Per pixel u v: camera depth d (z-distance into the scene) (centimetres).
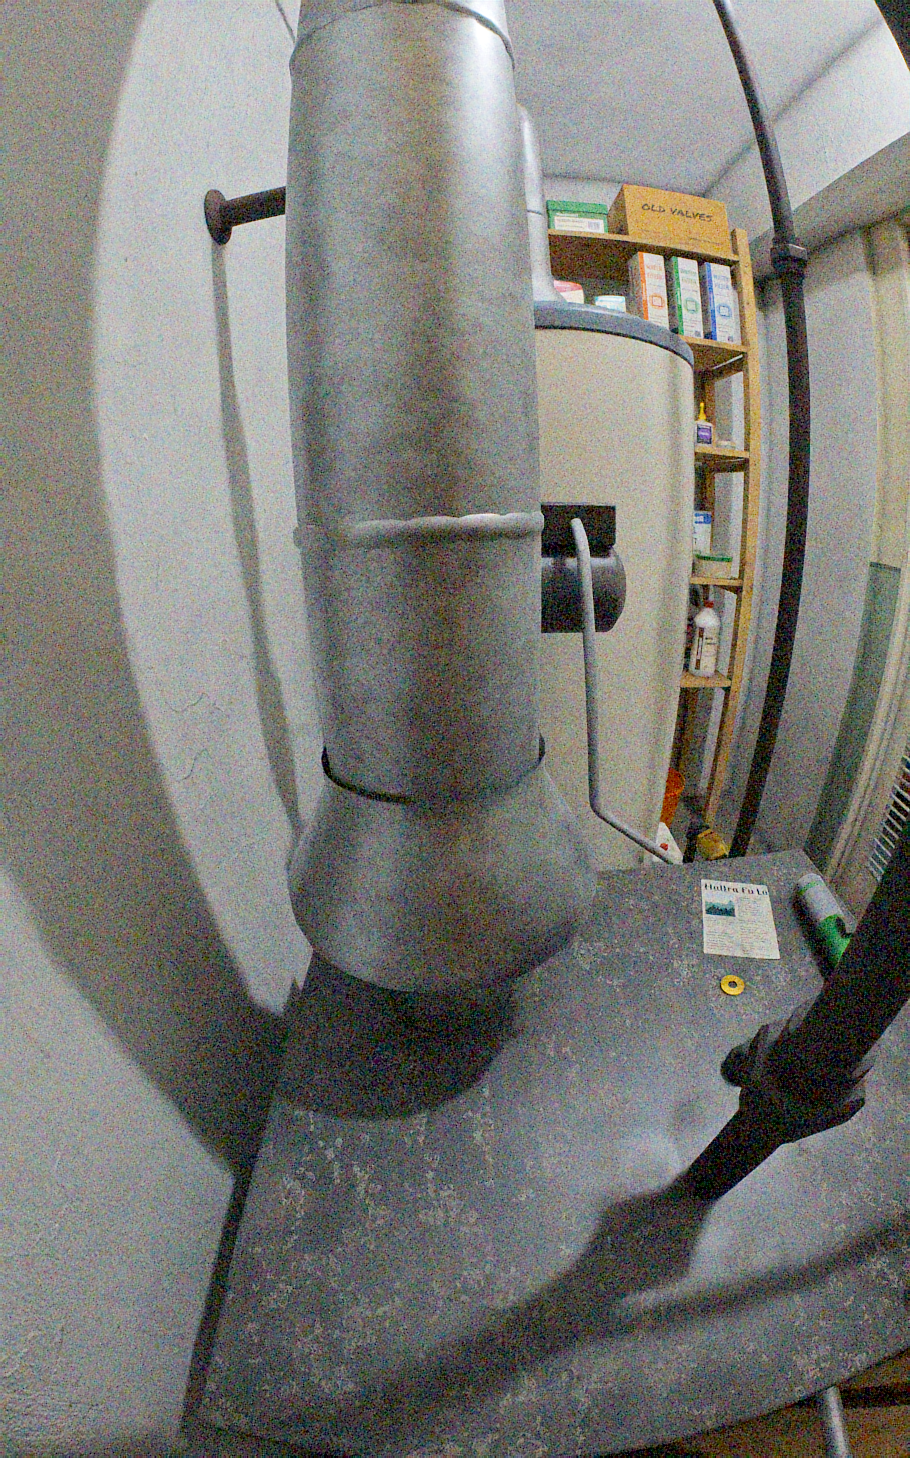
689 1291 15.6
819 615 135.3
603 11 36.2
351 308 16.6
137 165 20.1
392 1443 8.2
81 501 25.9
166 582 37.4
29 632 22.5
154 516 34.8
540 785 29.3
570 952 42.8
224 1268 27.4
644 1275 17.2
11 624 21.1
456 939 25.3
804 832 146.1
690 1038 32.9
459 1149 26.7
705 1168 20.7
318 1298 16.6
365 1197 23.3
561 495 56.5
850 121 39.5
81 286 20.5
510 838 26.8
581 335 48.7
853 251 76.1
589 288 129.6
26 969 19.8
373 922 25.8
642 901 47.9
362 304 16.5
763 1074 16.1
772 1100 15.1
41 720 23.6
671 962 40.3
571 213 96.1
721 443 123.4
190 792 41.0
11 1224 11.4
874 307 79.7
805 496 49.6
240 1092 41.1
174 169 24.5
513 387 19.6
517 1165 25.4
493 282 17.0
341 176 13.8
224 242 36.2
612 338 49.1
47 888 22.8
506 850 26.5
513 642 24.0
